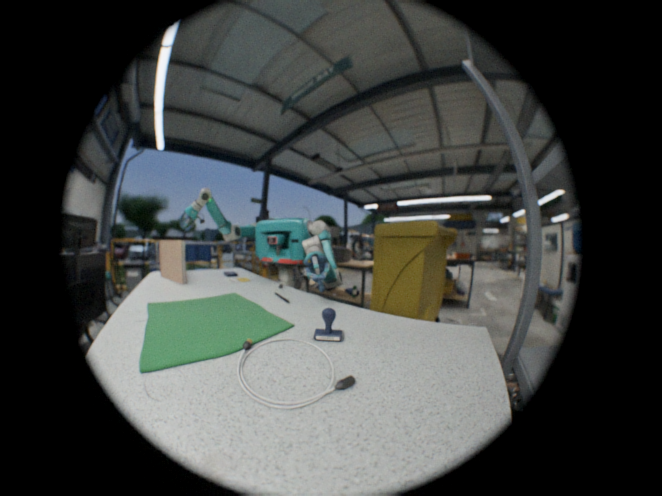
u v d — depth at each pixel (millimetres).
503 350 636
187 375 132
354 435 85
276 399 140
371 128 3378
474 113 1691
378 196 9392
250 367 197
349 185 7403
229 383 149
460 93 1403
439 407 91
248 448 56
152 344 151
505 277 2910
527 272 128
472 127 2136
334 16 632
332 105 2678
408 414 99
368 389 159
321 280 460
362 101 2097
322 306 508
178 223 33033
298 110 2835
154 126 1893
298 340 297
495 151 2474
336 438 83
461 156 3535
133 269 1483
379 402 131
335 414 119
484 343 172
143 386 63
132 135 1398
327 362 230
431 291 1330
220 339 253
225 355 211
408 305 1231
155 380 87
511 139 120
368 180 6645
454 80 1005
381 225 1520
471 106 1558
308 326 368
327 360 236
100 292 216
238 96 2209
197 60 906
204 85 1593
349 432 90
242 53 1175
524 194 130
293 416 114
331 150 4654
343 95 2363
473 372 120
